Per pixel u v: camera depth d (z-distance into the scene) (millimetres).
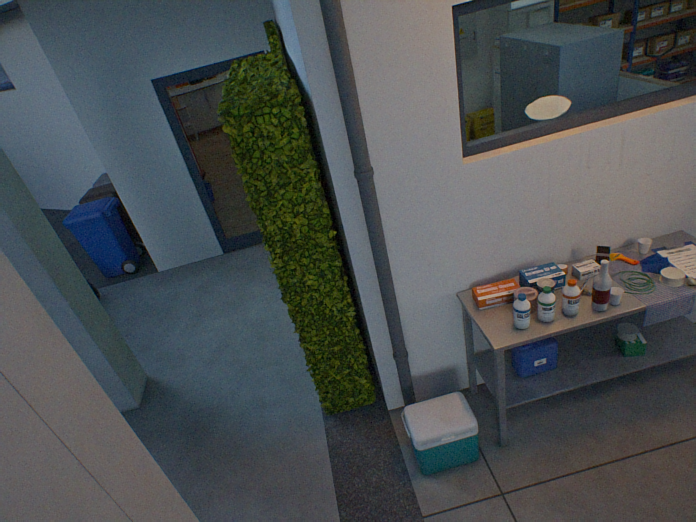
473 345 2833
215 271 5213
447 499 2523
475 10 1980
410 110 2079
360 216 2313
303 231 2395
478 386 3111
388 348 2810
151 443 3298
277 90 2152
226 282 4958
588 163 2381
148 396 3717
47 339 1206
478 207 2404
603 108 2339
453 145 2202
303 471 2851
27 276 2903
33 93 6779
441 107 2097
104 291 5384
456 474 2631
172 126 4688
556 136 2307
